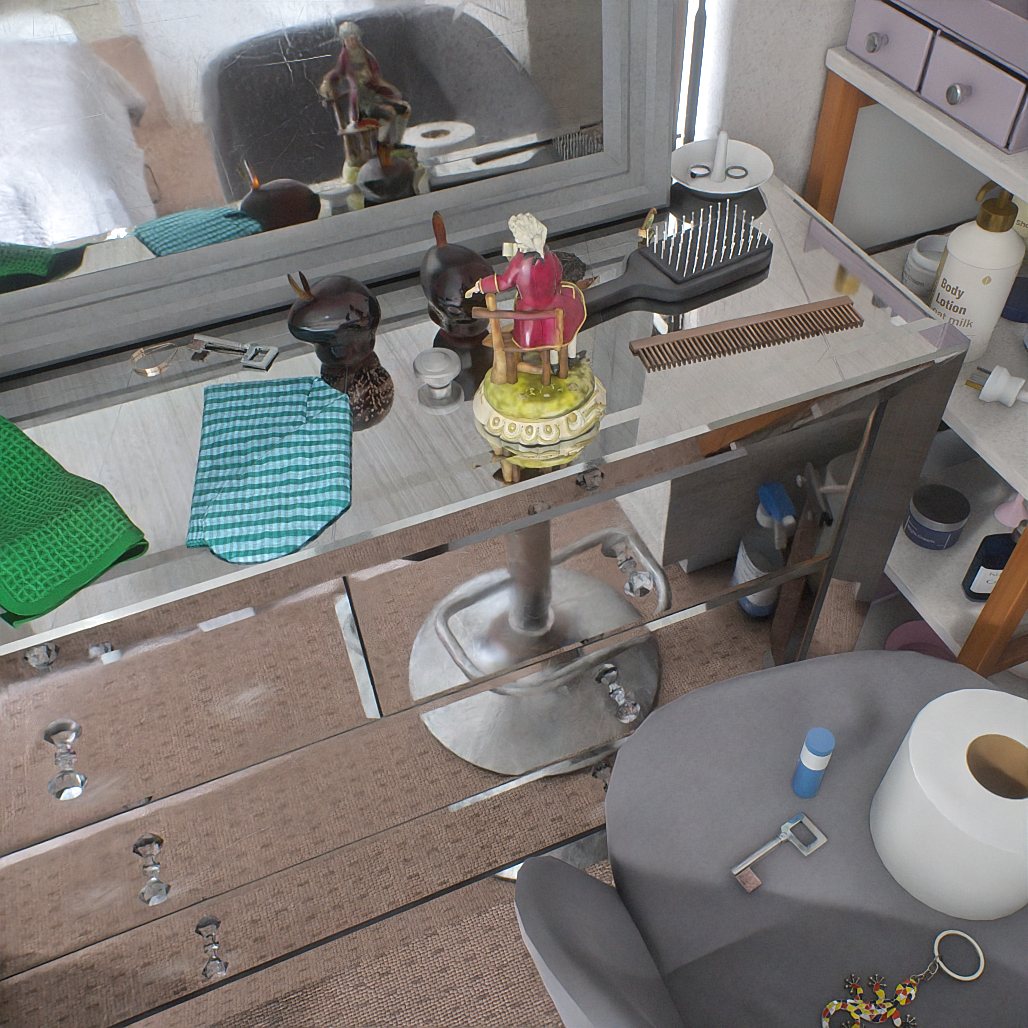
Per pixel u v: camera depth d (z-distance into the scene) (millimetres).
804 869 657
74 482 680
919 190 1159
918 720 615
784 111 1055
